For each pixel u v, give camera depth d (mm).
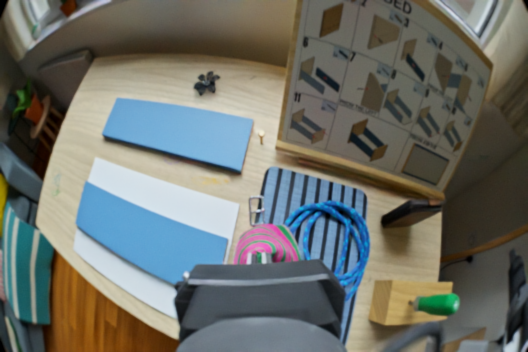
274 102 492
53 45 555
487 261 537
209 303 110
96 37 574
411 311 295
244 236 358
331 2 270
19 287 434
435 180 398
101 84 522
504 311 291
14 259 443
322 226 412
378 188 437
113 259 375
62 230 385
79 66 628
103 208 390
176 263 367
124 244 371
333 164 422
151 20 529
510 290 147
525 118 206
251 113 482
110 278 362
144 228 383
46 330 690
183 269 365
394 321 293
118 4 455
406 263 389
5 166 443
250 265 149
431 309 225
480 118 445
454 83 270
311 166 448
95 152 452
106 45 620
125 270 370
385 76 315
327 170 443
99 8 418
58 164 441
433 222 414
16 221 516
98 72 541
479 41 312
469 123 296
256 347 57
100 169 433
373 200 429
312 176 440
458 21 322
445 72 267
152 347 827
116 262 373
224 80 510
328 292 131
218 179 437
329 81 348
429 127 338
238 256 282
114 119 462
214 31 559
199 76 499
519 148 367
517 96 200
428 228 410
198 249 376
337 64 328
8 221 483
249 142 461
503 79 208
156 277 372
